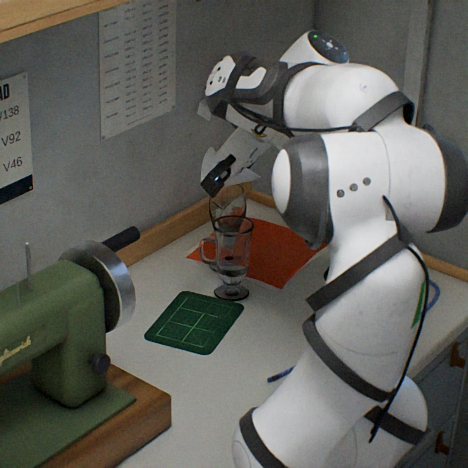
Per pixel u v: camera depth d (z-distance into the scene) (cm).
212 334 195.2
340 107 118.1
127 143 206.2
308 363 120.7
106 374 165.2
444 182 113.3
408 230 115.6
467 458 240.8
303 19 241.2
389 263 110.1
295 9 237.3
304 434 121.7
